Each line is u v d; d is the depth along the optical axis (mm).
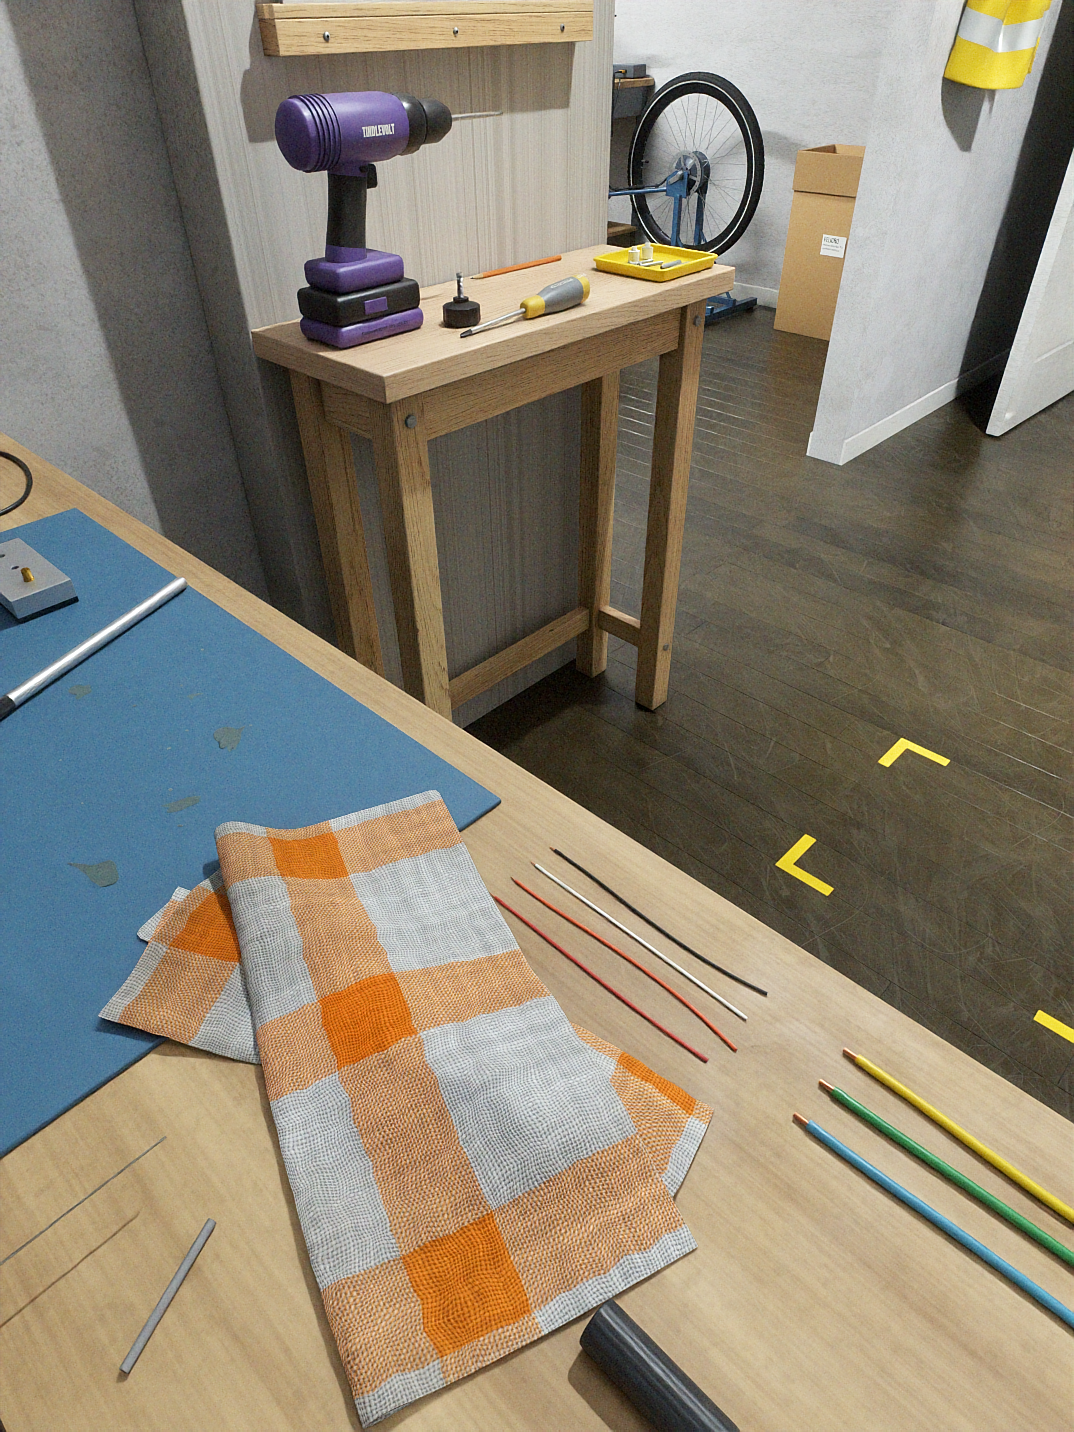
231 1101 299
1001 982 1210
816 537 2223
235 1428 230
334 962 325
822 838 1423
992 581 2042
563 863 380
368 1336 241
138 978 330
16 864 380
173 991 326
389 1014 307
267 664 494
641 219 3784
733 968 337
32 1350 244
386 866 374
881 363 2485
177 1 847
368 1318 244
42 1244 265
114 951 344
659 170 3989
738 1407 232
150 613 537
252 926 336
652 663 1619
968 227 2512
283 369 1082
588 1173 270
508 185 1203
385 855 379
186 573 581
